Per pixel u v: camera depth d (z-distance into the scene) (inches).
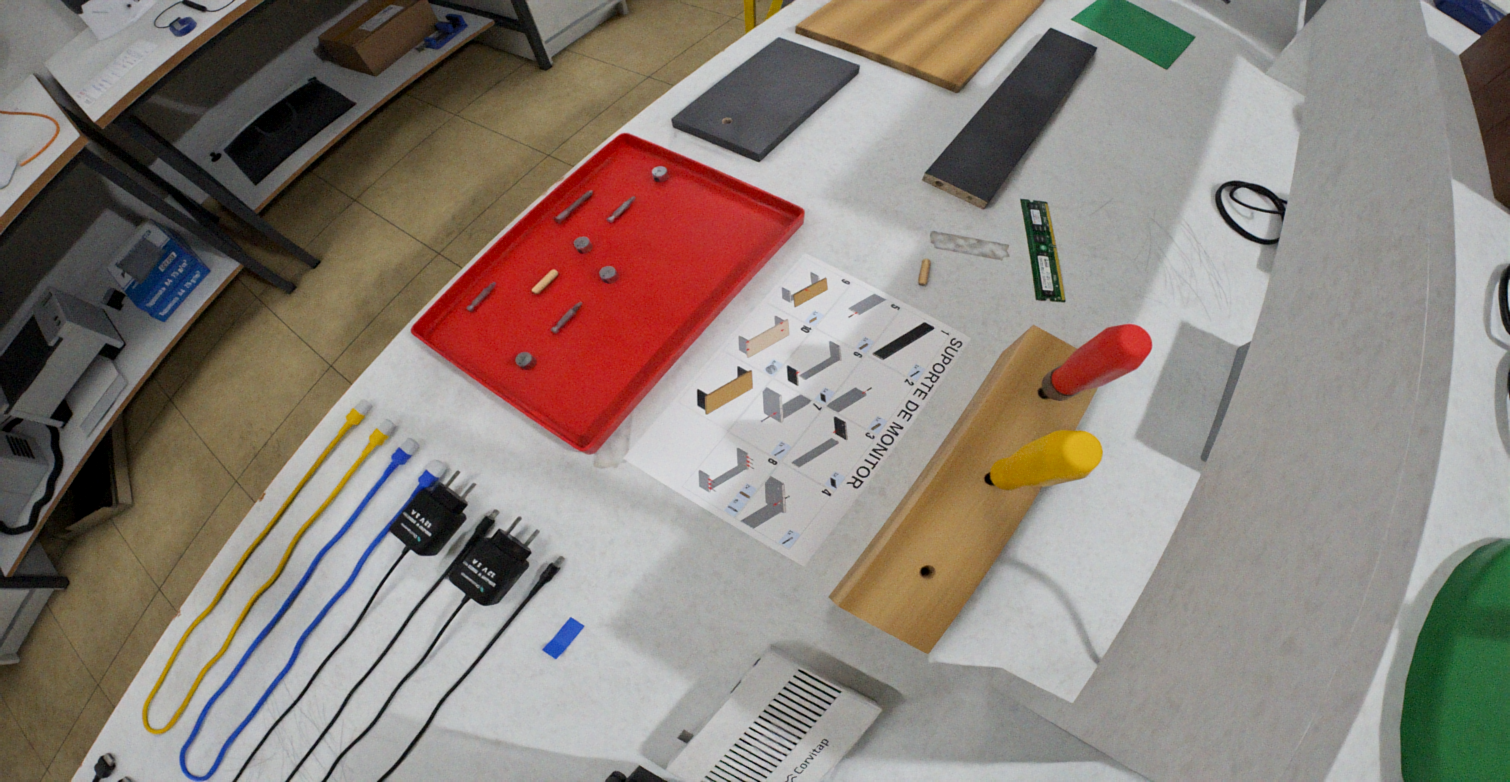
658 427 18.76
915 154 22.78
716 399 19.08
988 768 14.66
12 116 30.53
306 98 57.75
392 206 60.69
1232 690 7.50
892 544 14.76
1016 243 21.19
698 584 16.99
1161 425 18.52
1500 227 8.02
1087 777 14.33
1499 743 4.01
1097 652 15.86
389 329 54.84
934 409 18.89
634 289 20.47
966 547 14.68
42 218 41.86
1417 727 4.68
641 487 18.09
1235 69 25.91
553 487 18.09
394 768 14.46
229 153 55.02
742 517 17.71
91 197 45.95
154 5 34.71
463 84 68.11
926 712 15.43
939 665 15.96
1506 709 4.14
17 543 38.07
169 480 48.82
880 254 21.01
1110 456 18.18
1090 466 10.52
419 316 20.39
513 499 17.95
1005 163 21.92
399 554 17.23
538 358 19.57
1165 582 11.62
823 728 14.35
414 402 19.16
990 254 21.00
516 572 16.26
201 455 49.91
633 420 18.88
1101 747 9.29
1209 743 7.05
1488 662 4.51
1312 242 13.69
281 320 55.60
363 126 66.17
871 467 18.21
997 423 15.88
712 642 16.35
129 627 42.63
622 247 21.12
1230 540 10.41
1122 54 25.80
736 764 13.99
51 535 44.29
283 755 14.42
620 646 16.29
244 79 54.42
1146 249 21.15
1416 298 8.44
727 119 22.90
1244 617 8.50
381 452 18.50
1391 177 10.82
